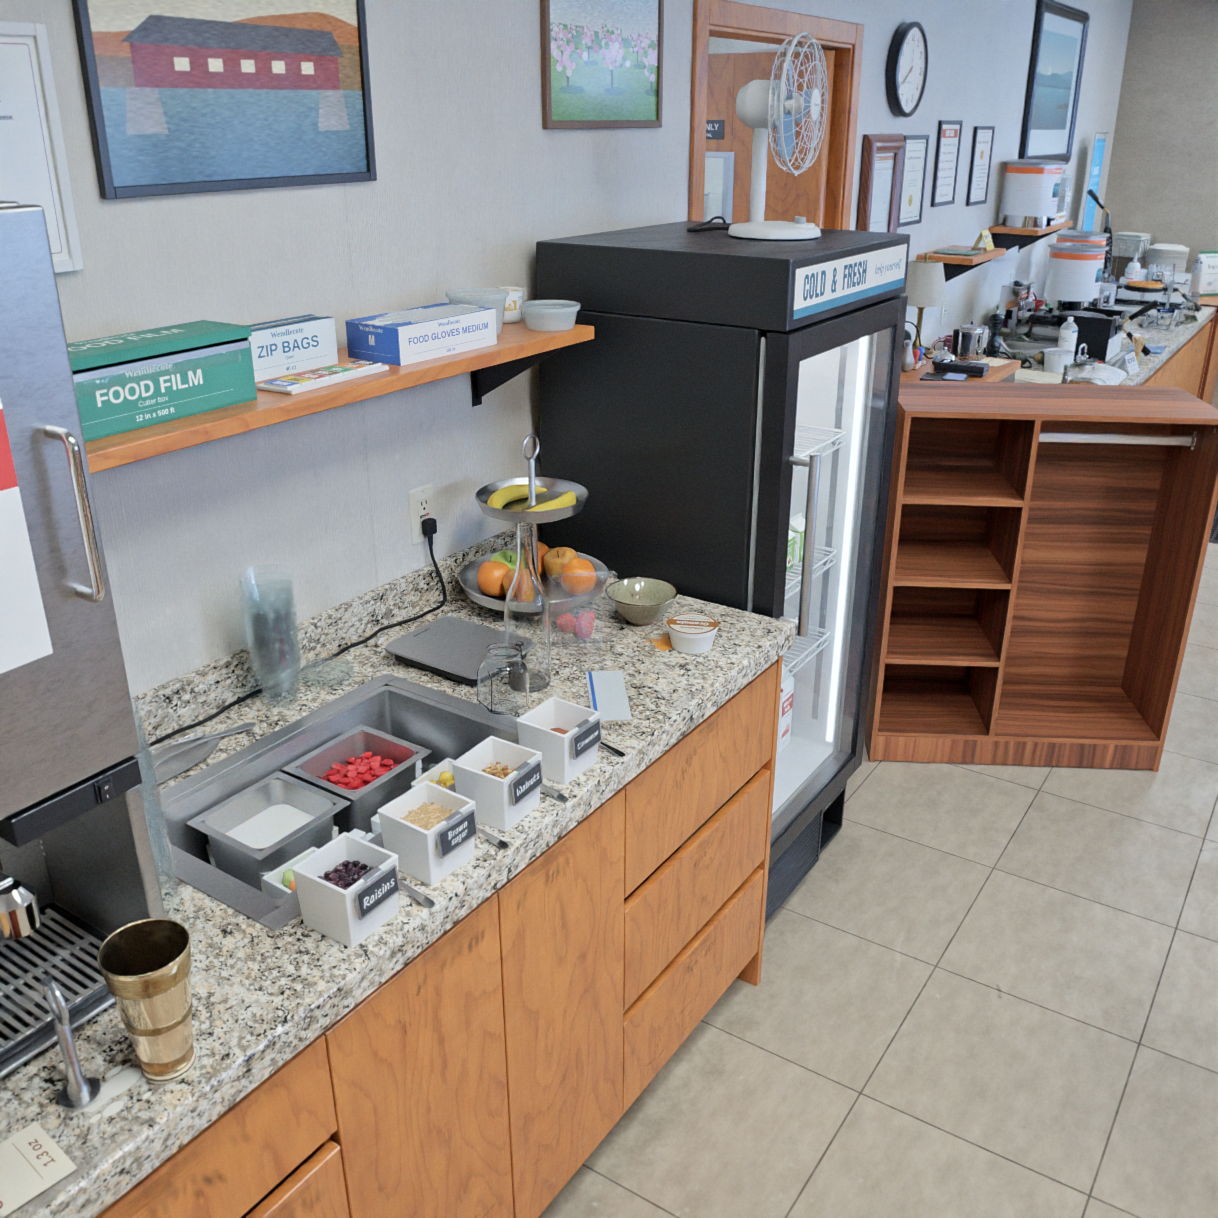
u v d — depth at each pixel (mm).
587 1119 2013
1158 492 3482
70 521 1080
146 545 1761
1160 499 3467
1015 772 3461
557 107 2341
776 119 2310
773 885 2740
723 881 2299
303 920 1411
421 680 2029
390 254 2056
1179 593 3312
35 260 995
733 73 3622
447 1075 1596
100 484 1671
